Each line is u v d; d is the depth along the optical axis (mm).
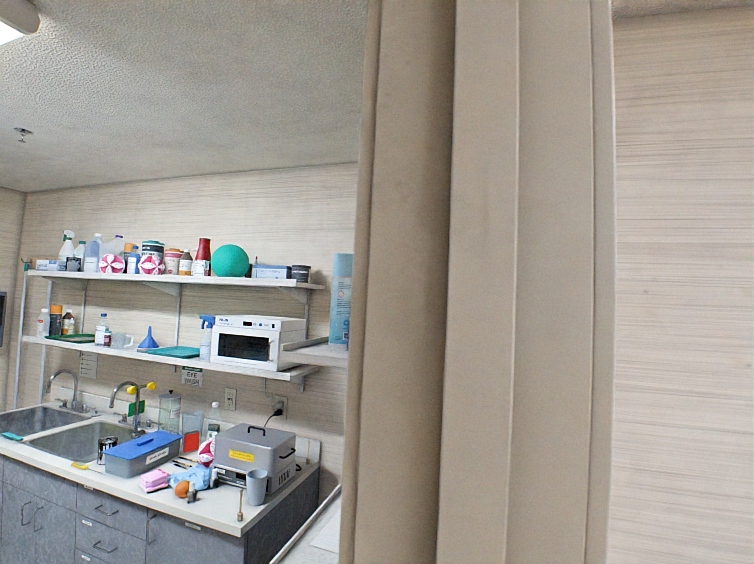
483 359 179
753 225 713
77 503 1479
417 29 218
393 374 206
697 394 721
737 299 712
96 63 1076
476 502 174
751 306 704
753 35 733
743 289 710
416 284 206
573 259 182
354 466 213
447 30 212
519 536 180
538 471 180
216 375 2001
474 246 184
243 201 2035
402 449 201
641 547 728
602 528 172
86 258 2144
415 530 195
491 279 180
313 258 1873
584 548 174
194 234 2124
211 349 1667
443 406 183
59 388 2363
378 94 222
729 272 720
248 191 2030
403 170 213
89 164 2005
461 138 190
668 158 769
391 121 218
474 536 173
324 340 827
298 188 1933
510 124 183
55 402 2328
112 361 2253
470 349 181
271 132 1531
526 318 187
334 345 773
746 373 698
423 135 211
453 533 176
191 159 1882
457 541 175
